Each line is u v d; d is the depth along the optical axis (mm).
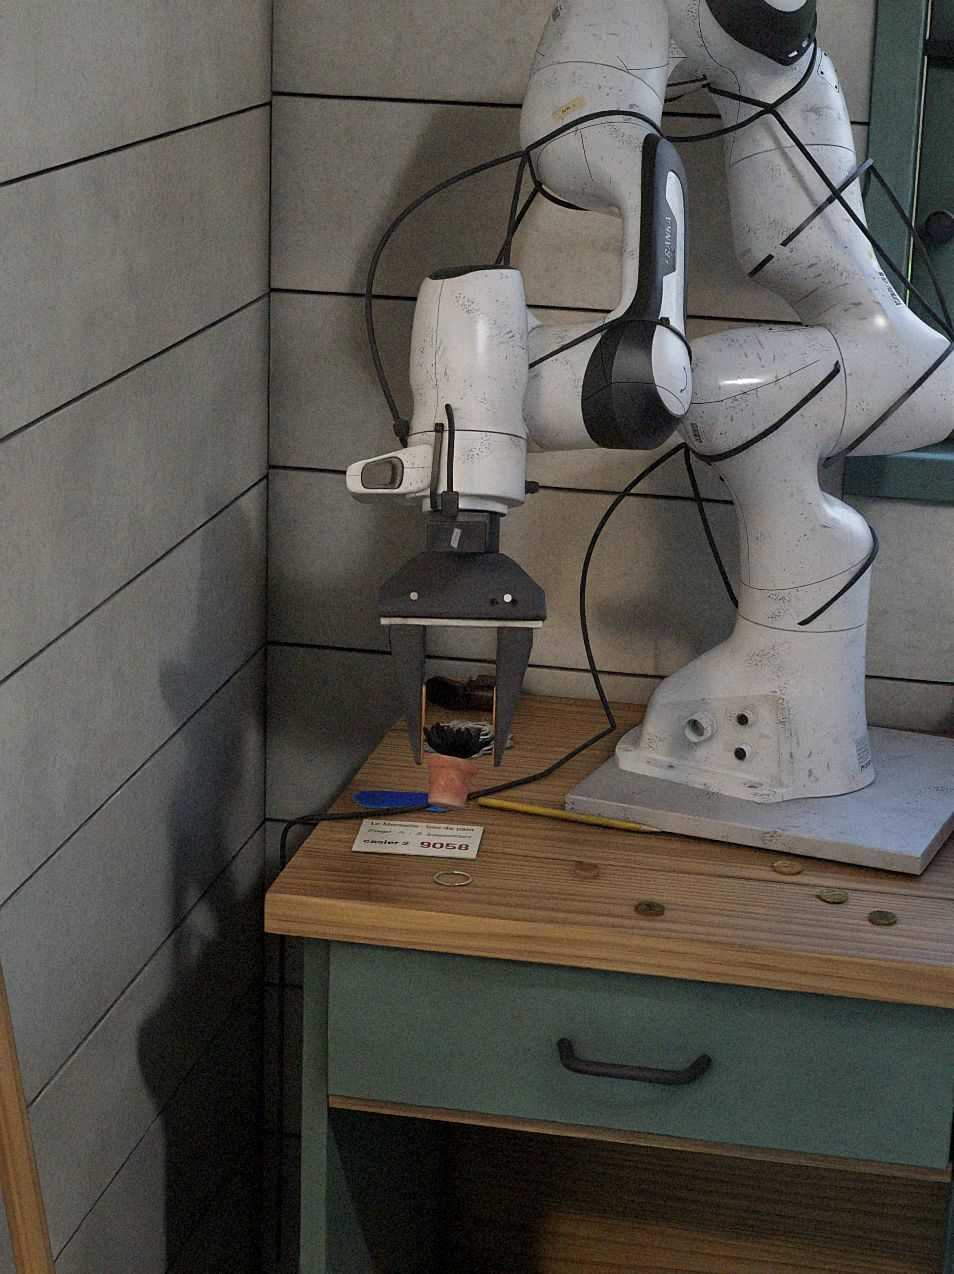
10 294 1867
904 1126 2029
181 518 2306
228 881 2553
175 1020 2418
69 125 1950
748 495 2196
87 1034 2185
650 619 2525
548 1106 2085
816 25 2186
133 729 2226
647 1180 2671
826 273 2188
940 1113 2020
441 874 2107
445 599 1938
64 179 1952
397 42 2424
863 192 2260
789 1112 2045
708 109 2384
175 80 2183
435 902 2051
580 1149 2677
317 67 2445
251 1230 2756
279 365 2532
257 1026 2712
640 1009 2047
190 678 2375
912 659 2484
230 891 2563
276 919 2062
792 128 2190
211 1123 2572
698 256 2422
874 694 2501
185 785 2389
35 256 1908
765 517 2198
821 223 2179
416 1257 2582
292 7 2435
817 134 2191
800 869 2132
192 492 2331
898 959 1972
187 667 2363
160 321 2203
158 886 2335
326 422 2538
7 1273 2034
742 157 2208
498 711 1939
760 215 2193
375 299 2495
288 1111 2749
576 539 2518
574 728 2468
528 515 2521
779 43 2145
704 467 2475
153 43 2120
